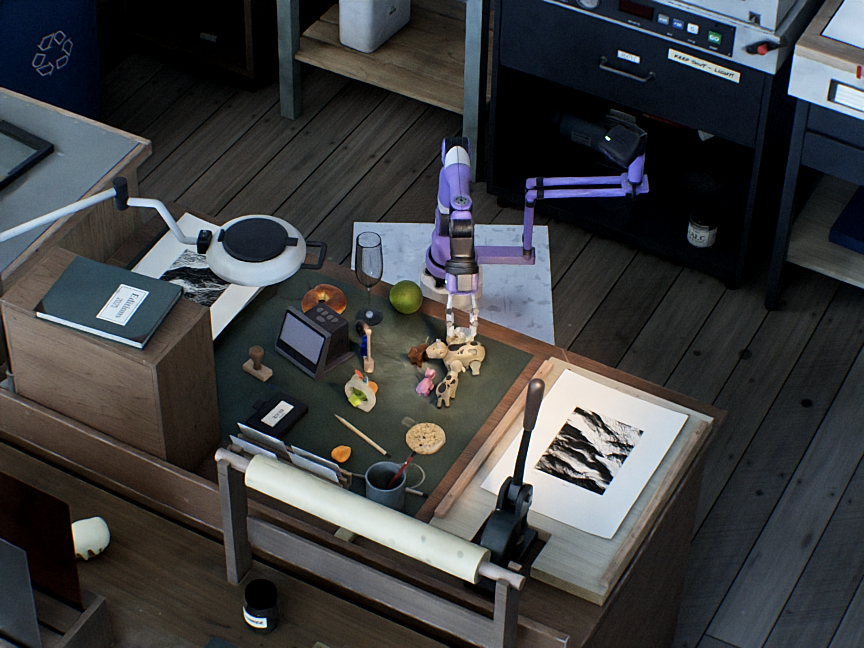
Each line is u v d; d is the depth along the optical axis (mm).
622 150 4092
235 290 4167
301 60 5753
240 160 5753
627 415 3884
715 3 4746
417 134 5858
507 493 3559
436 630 3528
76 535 3585
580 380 3954
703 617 4489
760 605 4516
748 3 4695
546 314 4396
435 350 3951
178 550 3630
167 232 4298
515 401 3889
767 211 5286
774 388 5063
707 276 5393
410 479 3789
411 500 3748
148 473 3690
